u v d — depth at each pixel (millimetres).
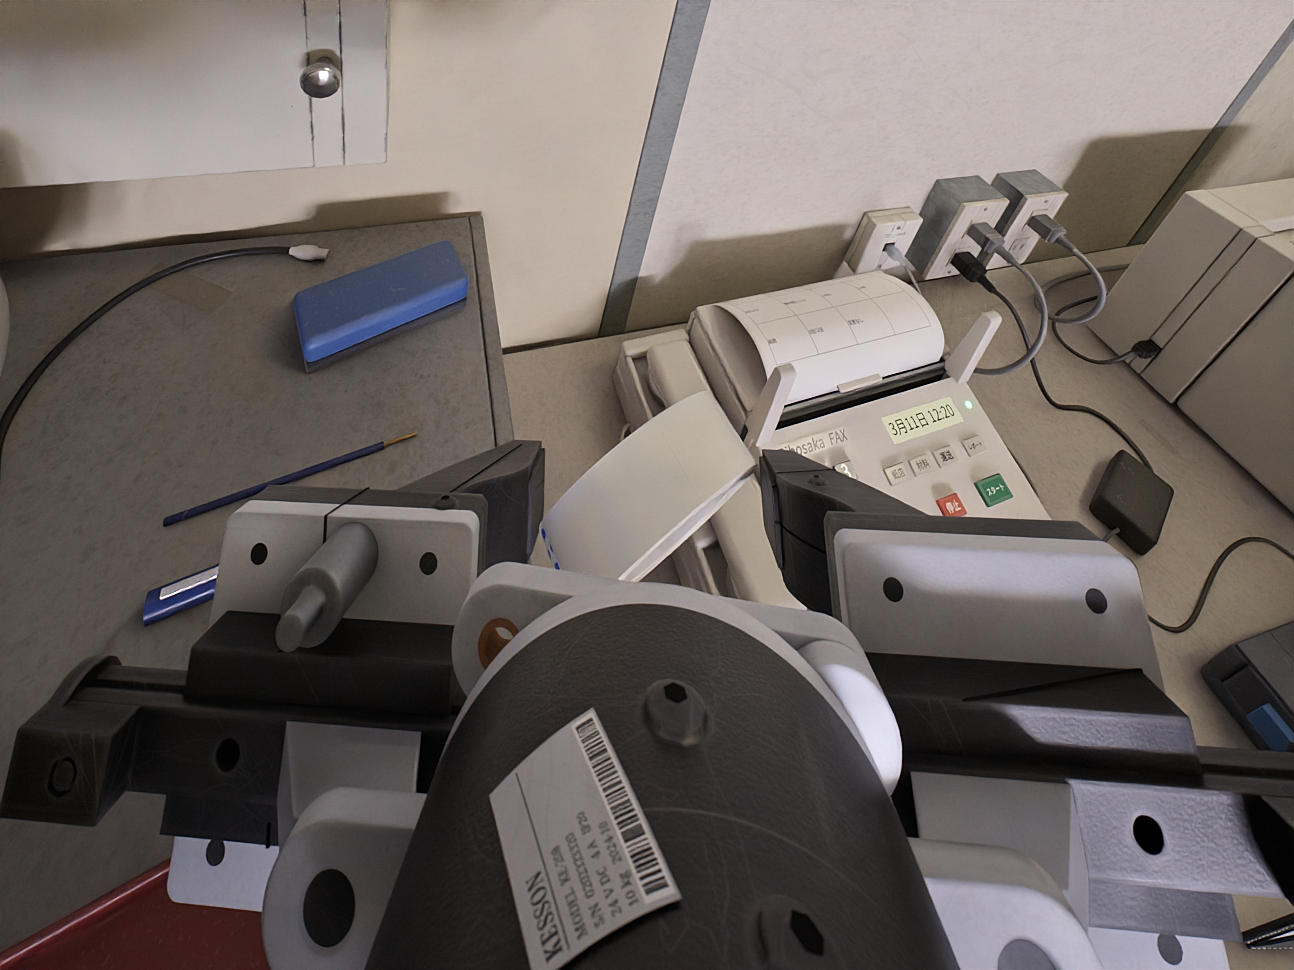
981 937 59
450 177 496
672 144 548
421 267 425
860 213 688
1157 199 889
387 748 78
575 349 627
